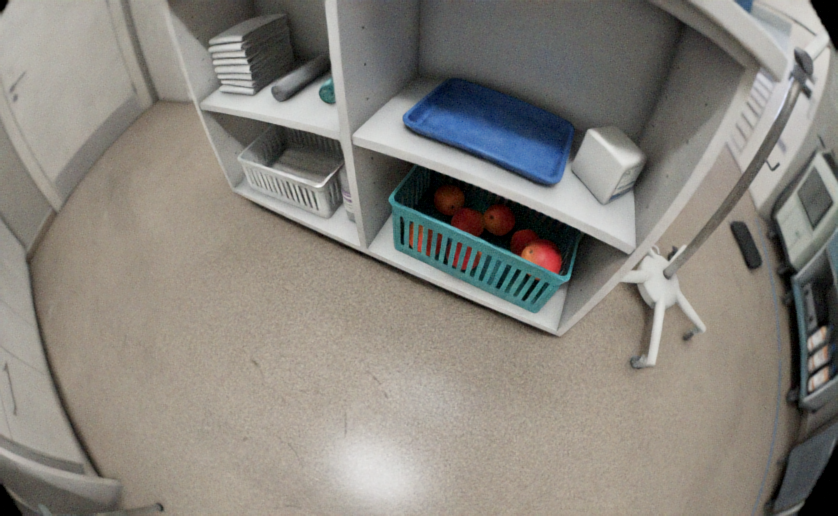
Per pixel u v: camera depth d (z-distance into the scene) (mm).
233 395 638
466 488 540
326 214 764
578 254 697
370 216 679
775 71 67
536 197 412
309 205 763
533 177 415
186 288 792
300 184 707
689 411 559
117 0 708
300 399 651
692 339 692
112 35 870
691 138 243
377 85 476
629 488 471
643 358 631
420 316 775
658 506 404
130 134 1353
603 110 457
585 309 524
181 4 369
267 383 666
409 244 741
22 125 457
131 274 804
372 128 486
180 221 932
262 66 545
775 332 619
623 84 393
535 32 411
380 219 739
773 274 807
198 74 539
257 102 556
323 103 535
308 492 522
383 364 708
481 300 673
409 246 738
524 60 467
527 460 569
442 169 450
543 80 480
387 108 520
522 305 646
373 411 646
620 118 447
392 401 660
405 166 750
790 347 537
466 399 662
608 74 397
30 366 333
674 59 285
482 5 413
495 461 574
